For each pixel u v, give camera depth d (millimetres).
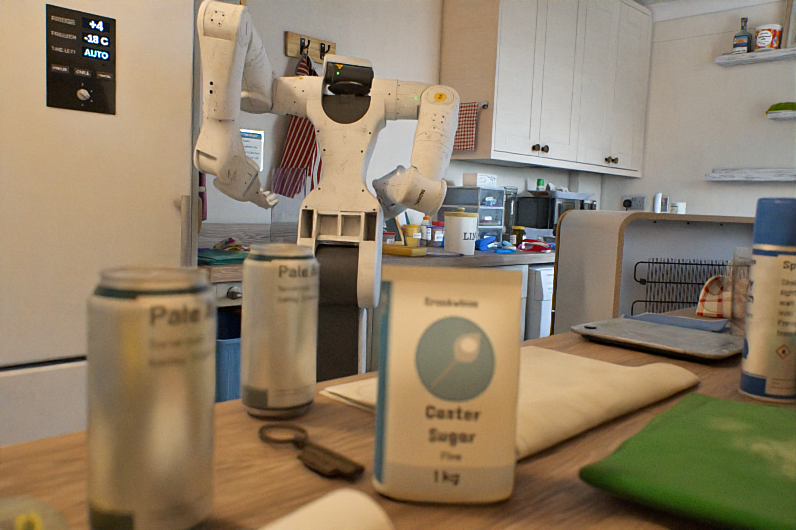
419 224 3191
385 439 425
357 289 1579
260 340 559
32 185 1435
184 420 343
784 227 676
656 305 1893
